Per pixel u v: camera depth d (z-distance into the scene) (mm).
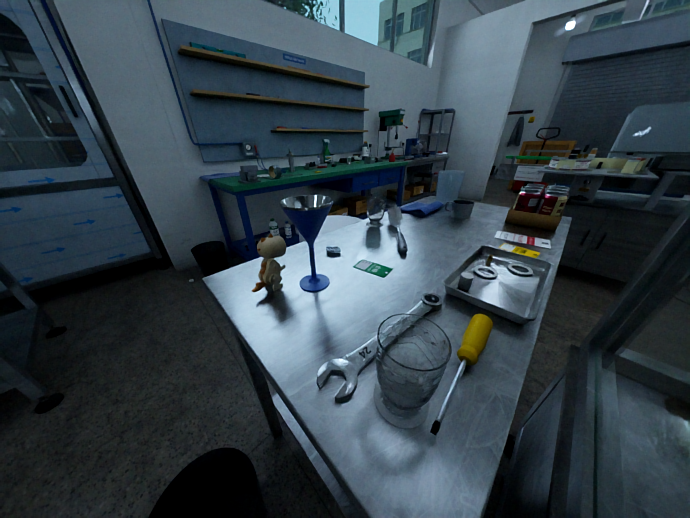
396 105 3336
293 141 2344
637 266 1486
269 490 747
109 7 1298
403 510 188
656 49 4357
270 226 2071
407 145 3358
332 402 268
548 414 583
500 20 3105
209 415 959
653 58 4434
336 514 696
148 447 860
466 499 193
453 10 3510
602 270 1615
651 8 4336
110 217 1730
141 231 1892
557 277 1841
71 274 1679
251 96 1832
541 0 2786
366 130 2867
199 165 1876
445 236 716
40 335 1387
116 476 785
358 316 399
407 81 3325
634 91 4726
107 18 1307
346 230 782
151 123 1589
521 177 1961
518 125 6228
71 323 1477
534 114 5988
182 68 1572
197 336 1356
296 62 2094
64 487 760
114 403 1010
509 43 3121
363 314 403
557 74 5454
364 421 249
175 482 578
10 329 1141
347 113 2706
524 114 6128
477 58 3423
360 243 681
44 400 986
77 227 1626
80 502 727
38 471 799
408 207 1005
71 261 1662
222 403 1003
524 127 6221
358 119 2859
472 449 224
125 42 1384
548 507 347
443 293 453
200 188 1938
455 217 876
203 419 945
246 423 929
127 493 746
